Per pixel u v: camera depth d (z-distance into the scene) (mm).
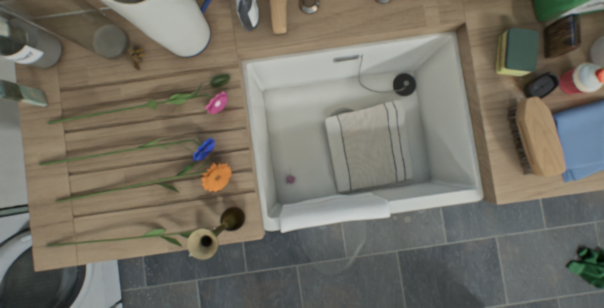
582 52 579
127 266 1447
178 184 568
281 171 830
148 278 1443
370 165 807
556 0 526
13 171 970
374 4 584
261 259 1447
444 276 1443
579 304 1438
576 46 515
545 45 572
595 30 581
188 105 575
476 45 580
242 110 574
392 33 589
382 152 804
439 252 1449
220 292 1441
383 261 1447
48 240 563
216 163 569
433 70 724
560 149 518
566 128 559
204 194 567
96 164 569
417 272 1444
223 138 572
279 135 835
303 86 841
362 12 583
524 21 582
